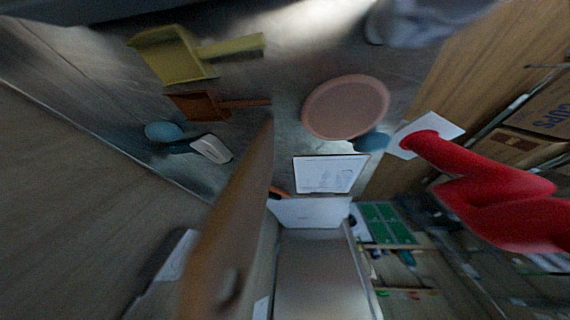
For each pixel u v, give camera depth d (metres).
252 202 0.151
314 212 0.894
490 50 0.786
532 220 0.217
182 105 0.263
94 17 0.155
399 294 1.690
